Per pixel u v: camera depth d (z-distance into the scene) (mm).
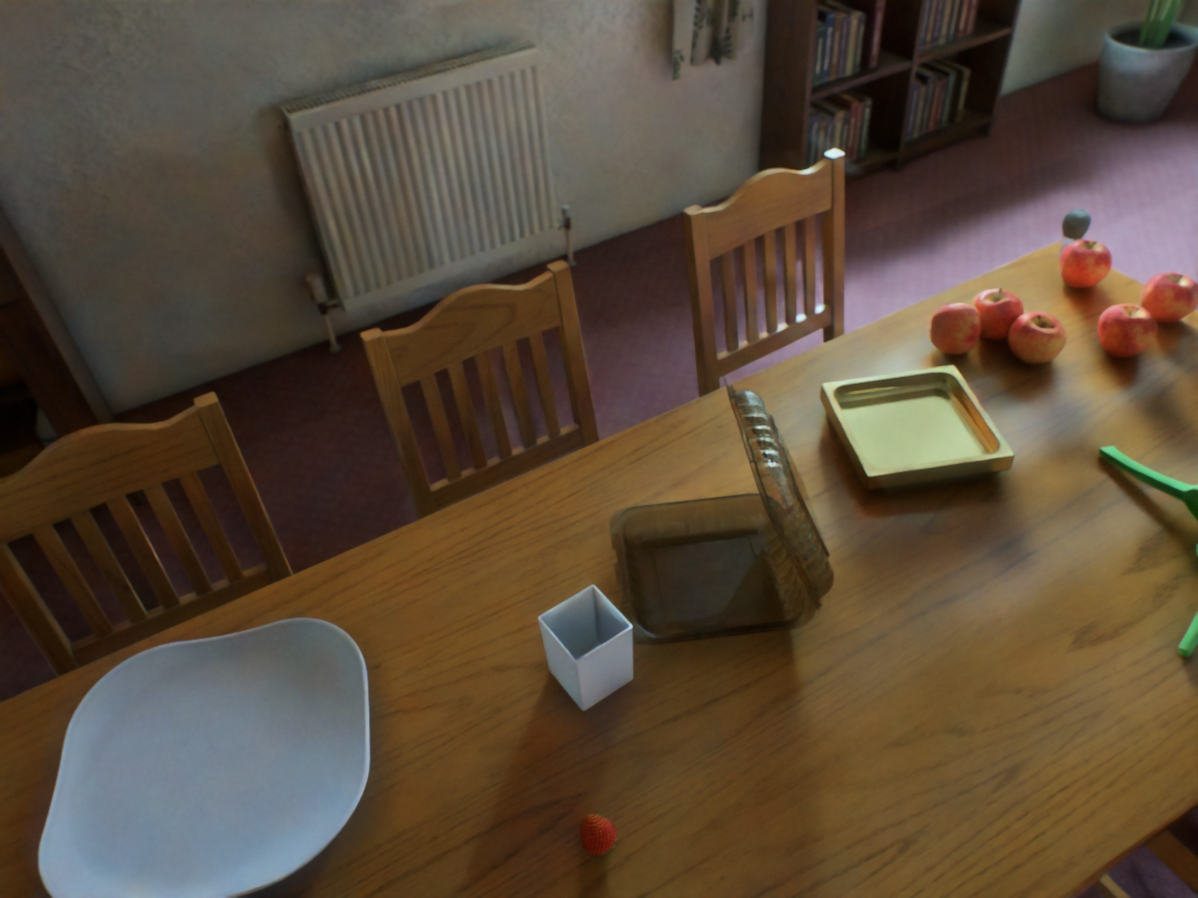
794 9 2995
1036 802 999
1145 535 1246
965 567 1226
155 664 1169
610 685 1110
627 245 3270
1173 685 1088
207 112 2452
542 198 2956
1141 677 1097
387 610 1236
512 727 1100
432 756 1080
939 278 3003
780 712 1092
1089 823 981
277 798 1046
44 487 1354
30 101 2256
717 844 987
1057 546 1242
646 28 2938
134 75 2328
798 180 1816
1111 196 3286
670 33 2989
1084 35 3955
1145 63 3483
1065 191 3332
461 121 2687
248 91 2472
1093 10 3899
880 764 1039
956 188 3399
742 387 1516
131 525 1444
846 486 1343
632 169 3201
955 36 3339
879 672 1122
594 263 3201
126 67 2311
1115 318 1473
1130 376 1474
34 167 2333
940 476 1314
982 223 3220
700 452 1413
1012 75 3873
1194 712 1063
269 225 2695
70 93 2285
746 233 1804
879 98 3443
